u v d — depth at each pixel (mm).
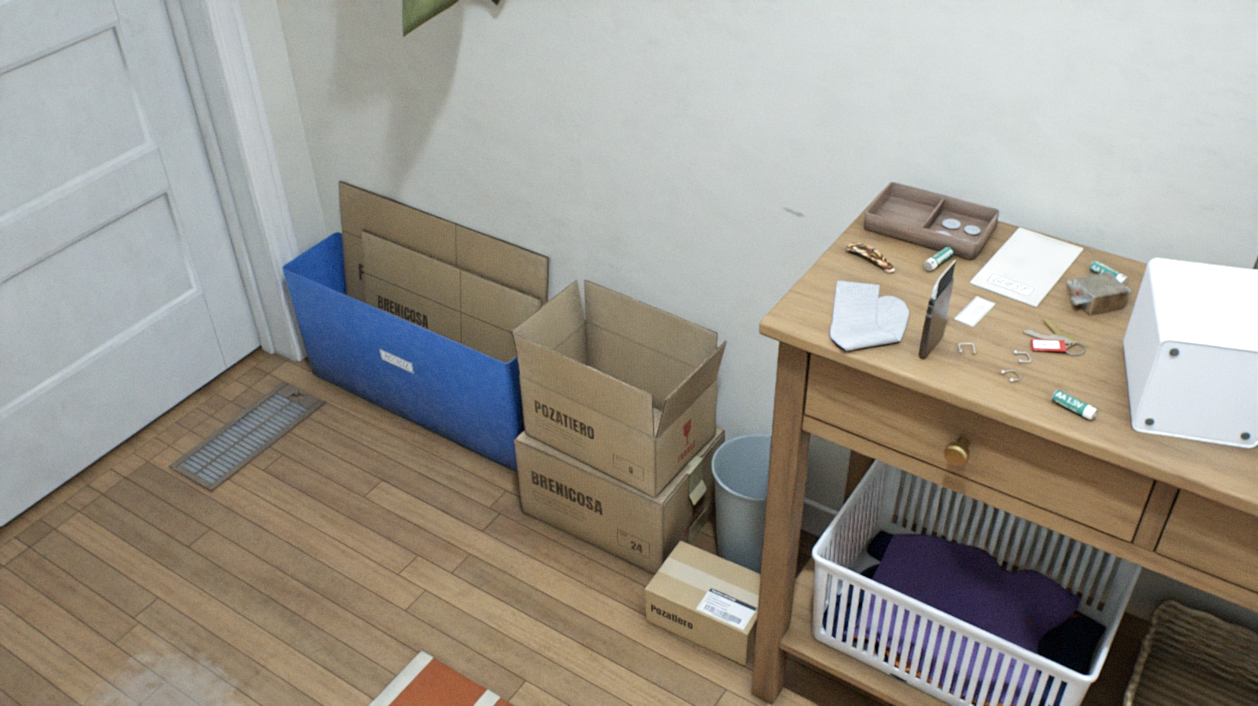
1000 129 1565
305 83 2371
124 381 2413
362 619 2093
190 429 2507
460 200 2294
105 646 2058
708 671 1986
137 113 2233
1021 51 1490
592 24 1865
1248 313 1218
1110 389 1324
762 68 1728
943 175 1653
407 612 2103
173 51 2242
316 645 2049
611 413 1974
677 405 1945
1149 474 1238
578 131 2011
